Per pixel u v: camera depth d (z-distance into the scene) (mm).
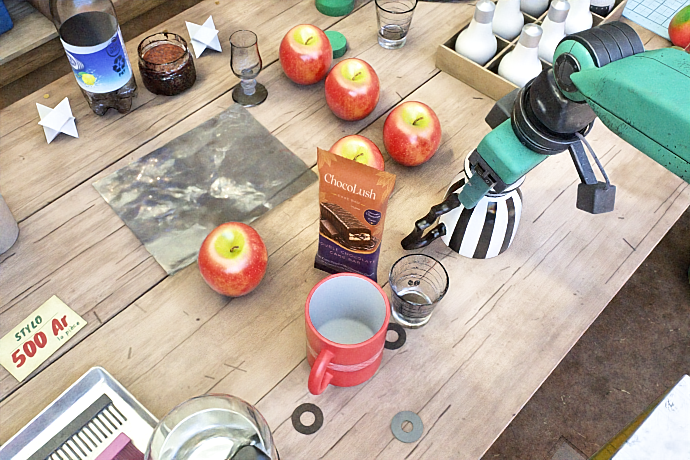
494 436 647
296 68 879
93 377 650
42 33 2156
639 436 789
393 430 645
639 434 790
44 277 734
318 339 602
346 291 664
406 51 977
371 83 841
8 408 646
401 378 679
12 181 810
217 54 959
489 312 727
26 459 611
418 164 823
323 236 680
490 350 700
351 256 685
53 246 758
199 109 897
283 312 718
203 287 733
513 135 593
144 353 685
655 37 1016
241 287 686
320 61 879
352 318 708
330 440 639
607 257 775
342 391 668
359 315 698
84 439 628
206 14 1011
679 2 1066
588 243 786
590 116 553
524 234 790
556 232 793
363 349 603
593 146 878
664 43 1008
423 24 1016
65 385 662
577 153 568
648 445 783
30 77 2198
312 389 609
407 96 927
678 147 422
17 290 723
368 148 767
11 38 2137
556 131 556
